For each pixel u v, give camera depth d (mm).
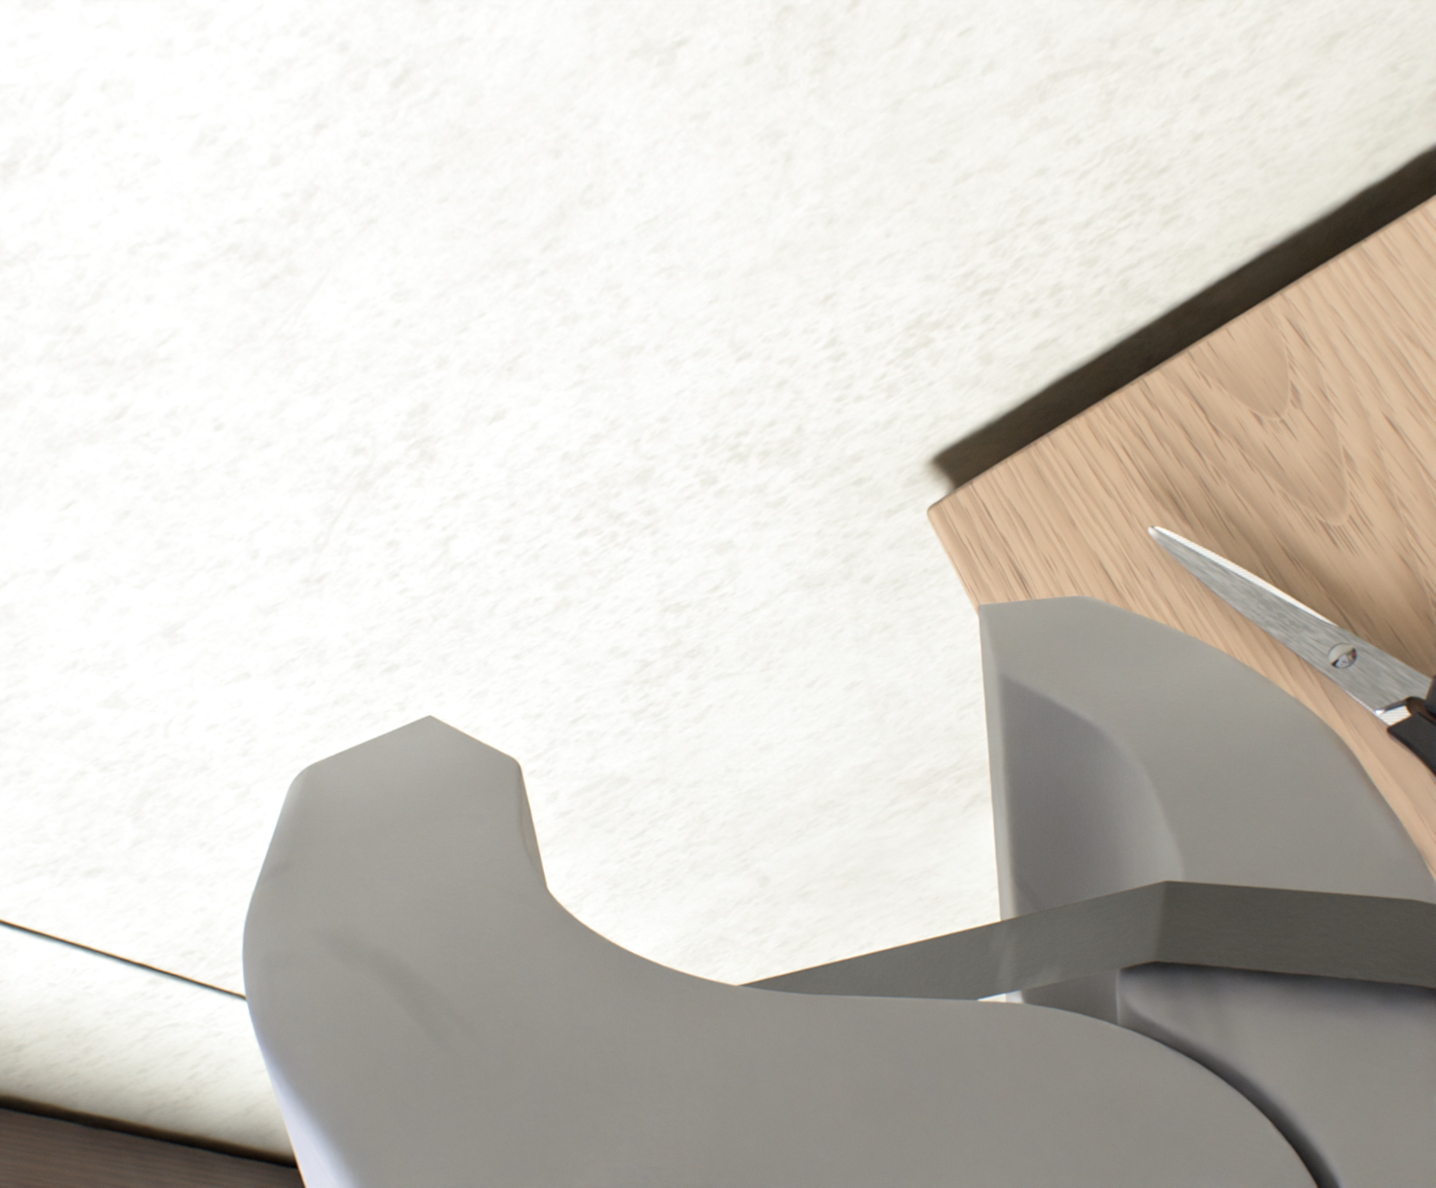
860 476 614
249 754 632
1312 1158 104
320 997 128
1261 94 527
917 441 609
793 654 691
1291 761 138
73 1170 785
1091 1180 102
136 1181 815
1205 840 130
